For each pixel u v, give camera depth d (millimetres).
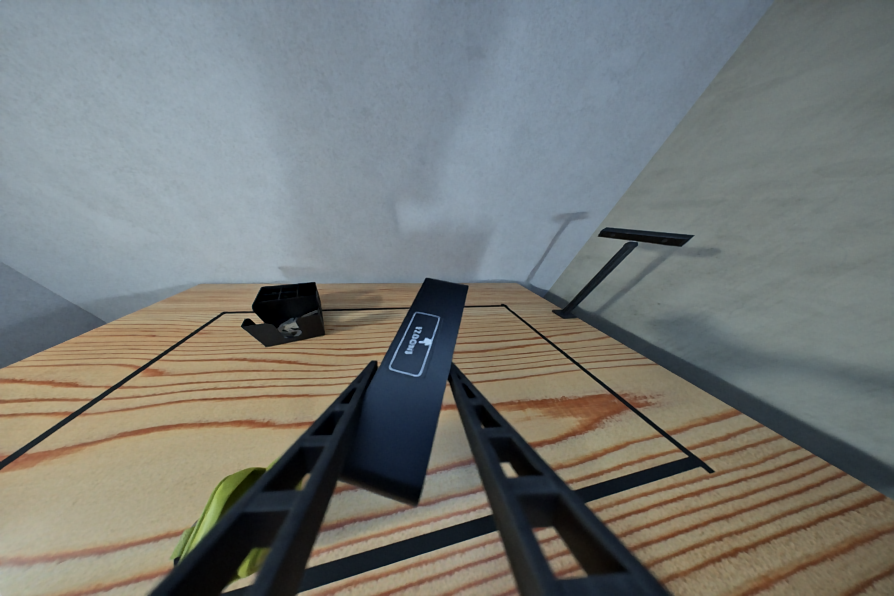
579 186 735
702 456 292
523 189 705
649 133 645
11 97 388
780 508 242
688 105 607
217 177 531
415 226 733
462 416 71
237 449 258
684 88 573
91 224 556
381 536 199
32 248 572
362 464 65
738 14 484
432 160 591
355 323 548
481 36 437
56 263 611
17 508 198
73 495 209
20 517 193
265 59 409
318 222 661
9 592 158
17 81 377
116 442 255
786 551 209
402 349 98
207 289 674
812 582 192
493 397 359
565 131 598
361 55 427
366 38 412
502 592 174
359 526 204
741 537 217
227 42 387
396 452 68
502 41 448
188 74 405
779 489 260
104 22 350
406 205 673
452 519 213
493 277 1009
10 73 370
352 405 70
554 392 380
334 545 191
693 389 413
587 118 584
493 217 764
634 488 250
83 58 372
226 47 390
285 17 378
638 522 222
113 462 237
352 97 469
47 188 488
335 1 376
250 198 579
